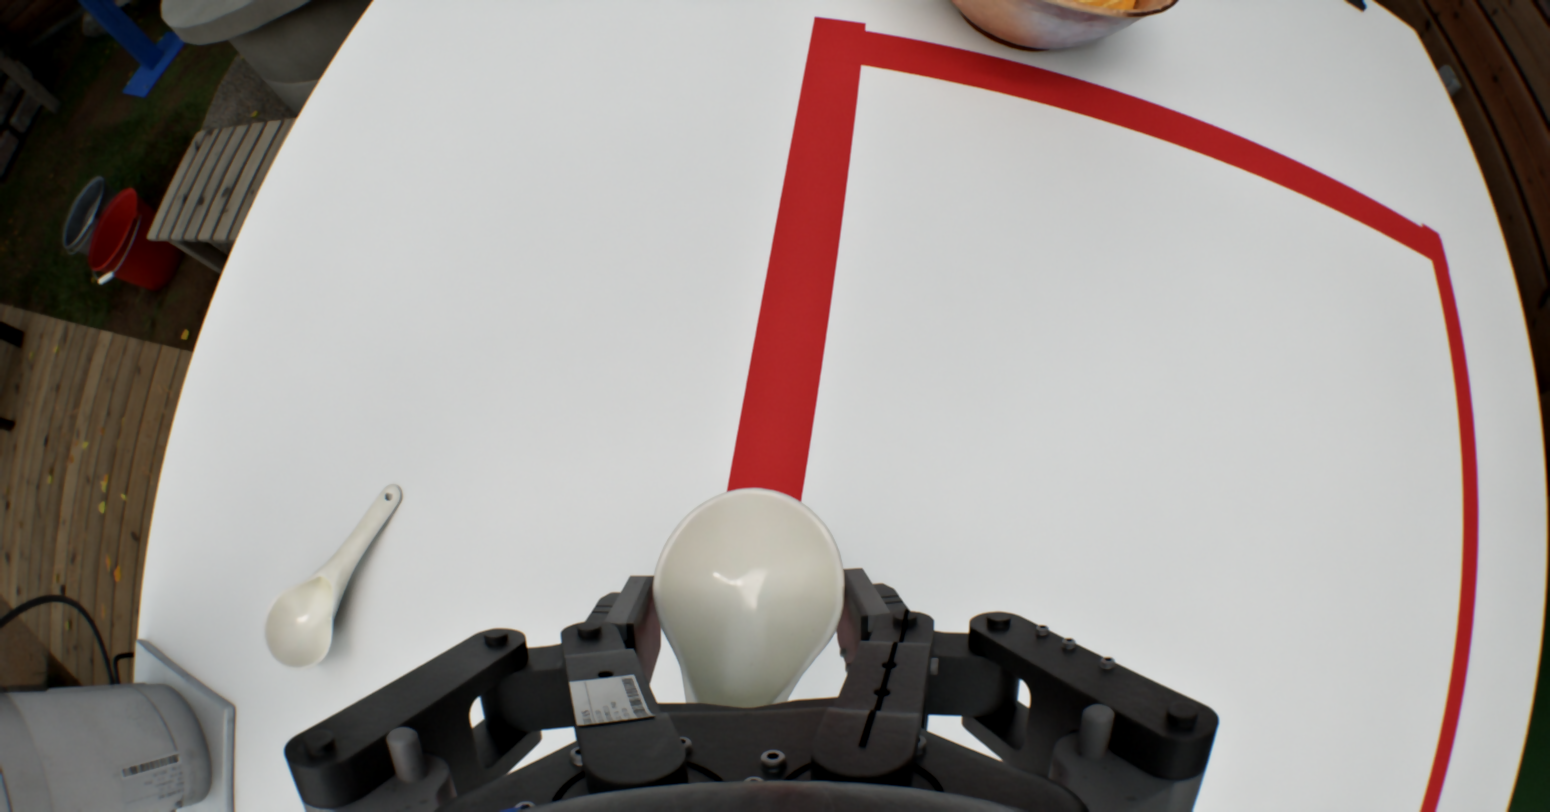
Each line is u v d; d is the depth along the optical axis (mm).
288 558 300
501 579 298
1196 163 362
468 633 289
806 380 323
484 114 383
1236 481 299
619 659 93
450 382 329
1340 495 291
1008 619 109
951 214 350
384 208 365
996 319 331
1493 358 311
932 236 346
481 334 336
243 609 290
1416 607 261
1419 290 332
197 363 339
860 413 318
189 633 284
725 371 326
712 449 315
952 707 109
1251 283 335
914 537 300
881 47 389
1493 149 666
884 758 60
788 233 348
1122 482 303
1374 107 391
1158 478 302
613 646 109
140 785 183
